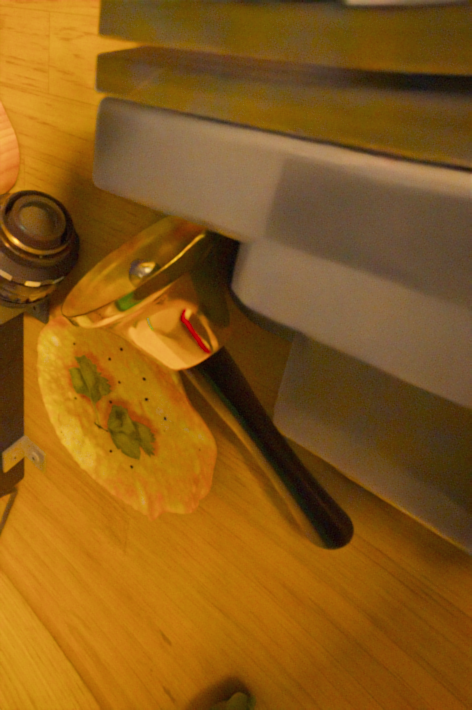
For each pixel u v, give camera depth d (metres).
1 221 0.258
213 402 0.215
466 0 0.055
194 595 0.330
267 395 0.237
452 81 0.065
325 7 0.062
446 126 0.058
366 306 0.070
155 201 0.090
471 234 0.060
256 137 0.073
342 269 0.071
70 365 0.338
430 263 0.063
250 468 0.260
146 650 0.396
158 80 0.081
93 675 0.479
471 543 0.128
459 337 0.064
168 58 0.083
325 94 0.065
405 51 0.058
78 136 0.269
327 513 0.217
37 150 0.297
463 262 0.061
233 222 0.080
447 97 0.058
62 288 0.324
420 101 0.059
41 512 0.454
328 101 0.065
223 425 0.263
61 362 0.342
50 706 0.485
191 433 0.269
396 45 0.059
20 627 0.530
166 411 0.286
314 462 0.231
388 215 0.064
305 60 0.066
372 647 0.247
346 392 0.132
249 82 0.071
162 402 0.284
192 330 0.195
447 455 0.121
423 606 0.222
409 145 0.061
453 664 0.224
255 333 0.230
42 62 0.270
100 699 0.482
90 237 0.288
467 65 0.056
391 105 0.061
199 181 0.082
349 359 0.127
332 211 0.069
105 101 0.091
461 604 0.212
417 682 0.238
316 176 0.069
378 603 0.236
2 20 0.282
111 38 0.086
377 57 0.060
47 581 0.492
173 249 0.238
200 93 0.077
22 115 0.296
